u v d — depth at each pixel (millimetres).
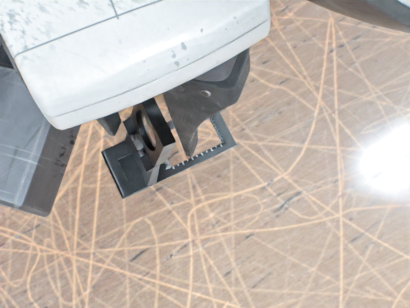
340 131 399
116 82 158
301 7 420
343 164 394
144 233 383
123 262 379
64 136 210
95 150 396
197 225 385
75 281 377
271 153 395
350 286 376
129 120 360
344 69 409
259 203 388
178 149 396
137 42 156
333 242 382
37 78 155
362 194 389
